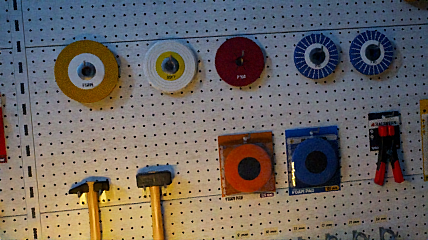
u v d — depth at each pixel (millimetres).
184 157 1325
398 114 1399
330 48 1354
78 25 1282
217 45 1333
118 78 1298
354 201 1393
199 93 1328
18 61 1262
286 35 1359
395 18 1403
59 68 1250
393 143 1378
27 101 1266
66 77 1253
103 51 1265
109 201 1299
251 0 1345
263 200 1356
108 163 1298
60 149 1280
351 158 1390
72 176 1285
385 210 1406
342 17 1381
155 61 1291
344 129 1386
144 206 1312
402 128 1410
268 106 1355
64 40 1278
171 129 1319
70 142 1284
